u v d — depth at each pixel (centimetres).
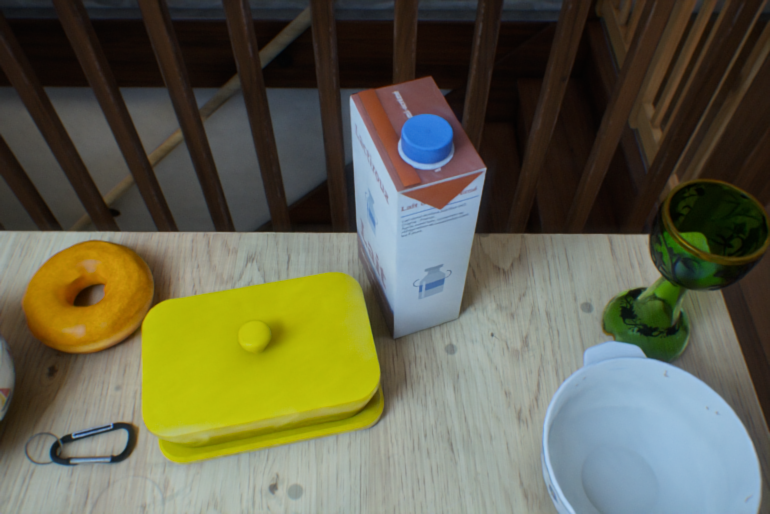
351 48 209.1
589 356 46.1
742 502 41.1
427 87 44.1
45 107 100.0
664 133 149.4
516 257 59.0
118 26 202.7
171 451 47.5
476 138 104.3
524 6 204.0
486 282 57.4
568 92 212.4
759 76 100.6
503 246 59.6
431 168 39.8
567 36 88.9
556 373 52.5
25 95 97.3
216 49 209.6
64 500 46.7
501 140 227.3
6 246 59.4
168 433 43.5
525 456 48.6
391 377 52.2
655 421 47.8
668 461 47.0
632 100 98.0
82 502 46.6
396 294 48.3
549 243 59.9
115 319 51.3
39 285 52.7
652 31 88.2
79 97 228.0
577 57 210.0
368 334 47.7
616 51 179.4
